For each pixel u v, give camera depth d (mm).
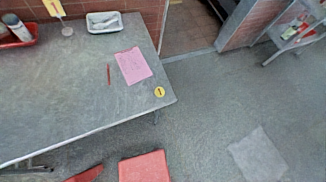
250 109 1529
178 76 1561
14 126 479
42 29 670
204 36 1926
